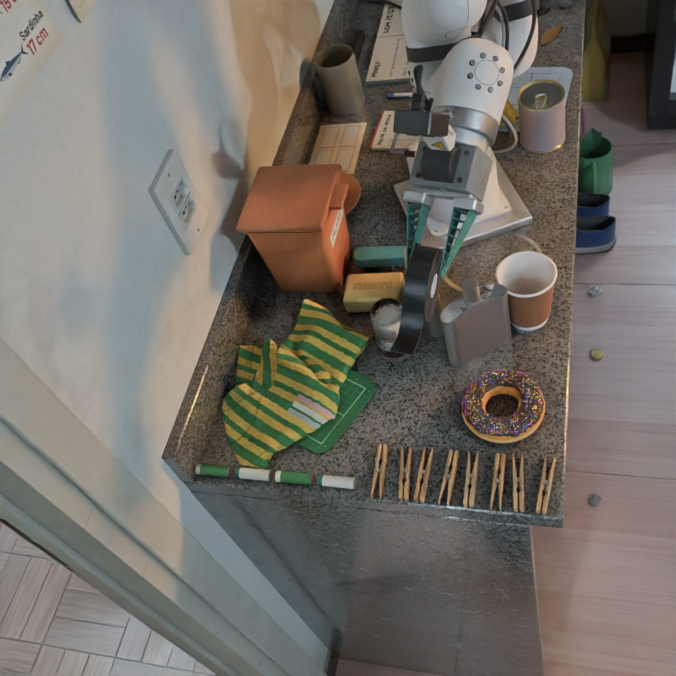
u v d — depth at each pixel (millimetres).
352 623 1458
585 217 2252
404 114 762
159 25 956
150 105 941
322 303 1180
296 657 1462
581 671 1605
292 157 1343
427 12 826
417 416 1021
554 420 972
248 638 1255
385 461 983
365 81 1511
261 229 1076
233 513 1100
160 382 982
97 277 849
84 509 840
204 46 1068
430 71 893
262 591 1318
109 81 860
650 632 1620
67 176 796
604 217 2236
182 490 1044
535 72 1406
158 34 954
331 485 976
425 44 887
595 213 2278
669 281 2153
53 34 757
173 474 1019
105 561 933
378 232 1247
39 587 2007
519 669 1485
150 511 951
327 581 1273
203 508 1103
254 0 1220
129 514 906
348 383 1075
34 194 749
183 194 1009
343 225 1173
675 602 1645
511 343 1058
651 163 2444
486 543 999
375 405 1046
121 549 910
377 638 1512
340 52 1434
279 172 1138
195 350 1068
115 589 1000
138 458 938
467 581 1134
